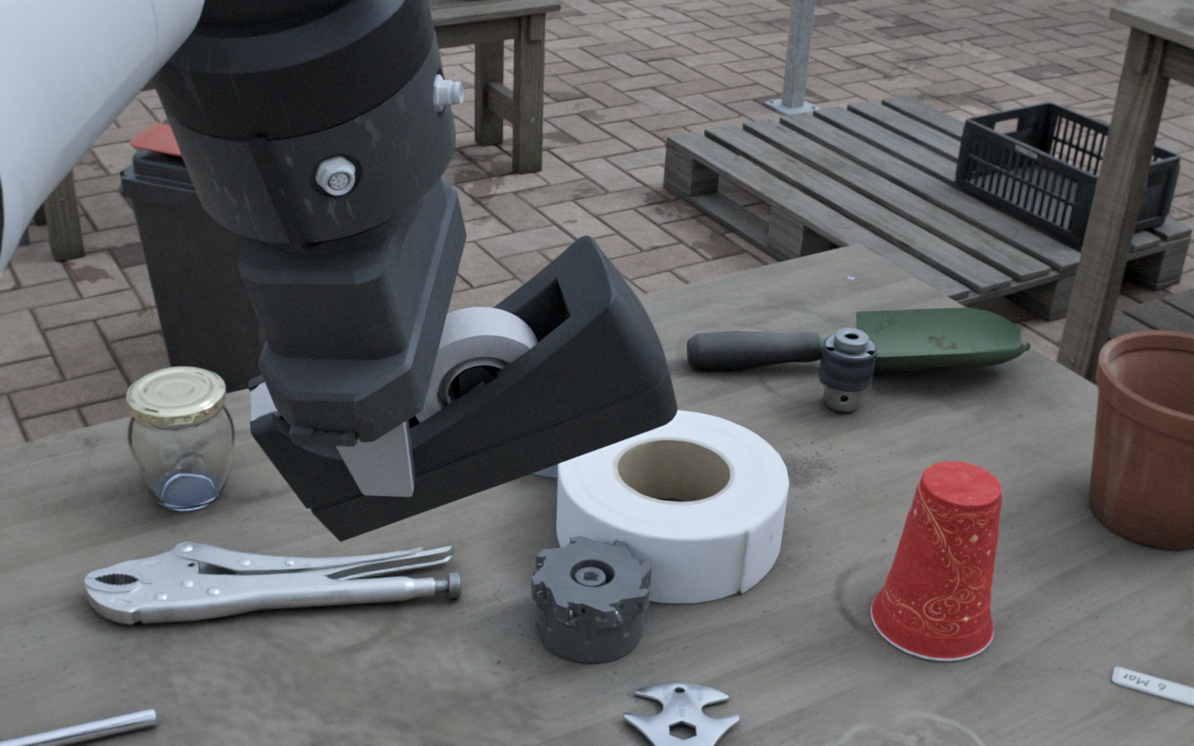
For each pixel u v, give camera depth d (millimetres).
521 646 869
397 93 412
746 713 824
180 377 968
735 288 1312
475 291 3047
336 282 447
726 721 809
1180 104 4371
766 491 930
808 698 836
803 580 935
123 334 2829
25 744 765
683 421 1004
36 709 802
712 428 997
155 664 840
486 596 910
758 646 876
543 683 840
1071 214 3018
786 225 3173
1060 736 813
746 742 803
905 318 1203
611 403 543
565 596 843
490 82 3715
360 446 520
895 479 1044
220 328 2528
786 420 1111
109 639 858
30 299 2947
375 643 866
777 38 4791
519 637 876
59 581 904
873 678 853
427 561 926
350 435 476
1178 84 4560
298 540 954
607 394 539
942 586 850
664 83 4325
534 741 798
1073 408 1142
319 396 466
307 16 388
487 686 836
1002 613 911
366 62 397
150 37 299
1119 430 951
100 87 283
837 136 3569
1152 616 911
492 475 557
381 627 879
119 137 3777
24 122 258
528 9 3389
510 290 3058
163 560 904
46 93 265
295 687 829
